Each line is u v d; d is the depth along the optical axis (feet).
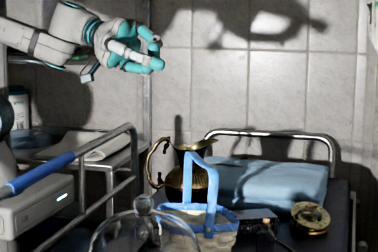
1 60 5.466
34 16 7.884
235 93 7.400
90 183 8.085
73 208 8.213
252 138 7.442
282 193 5.488
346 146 7.174
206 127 7.561
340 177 7.253
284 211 5.517
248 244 4.904
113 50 4.264
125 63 4.549
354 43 6.948
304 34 7.075
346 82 7.048
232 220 4.431
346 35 6.955
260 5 7.144
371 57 6.875
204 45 7.393
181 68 7.512
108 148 6.881
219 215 4.706
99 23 4.535
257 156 7.464
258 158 7.465
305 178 5.713
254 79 7.312
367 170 7.086
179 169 5.248
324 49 7.046
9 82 8.135
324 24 6.997
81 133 7.605
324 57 7.064
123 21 4.368
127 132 7.780
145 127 7.652
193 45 7.427
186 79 7.520
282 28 7.126
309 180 5.675
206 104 7.513
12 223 4.641
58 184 5.331
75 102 7.939
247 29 7.231
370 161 7.043
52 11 7.806
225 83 7.410
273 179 5.689
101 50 4.412
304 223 5.076
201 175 5.178
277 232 5.156
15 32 4.705
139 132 7.742
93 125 7.937
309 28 7.052
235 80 7.373
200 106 7.536
